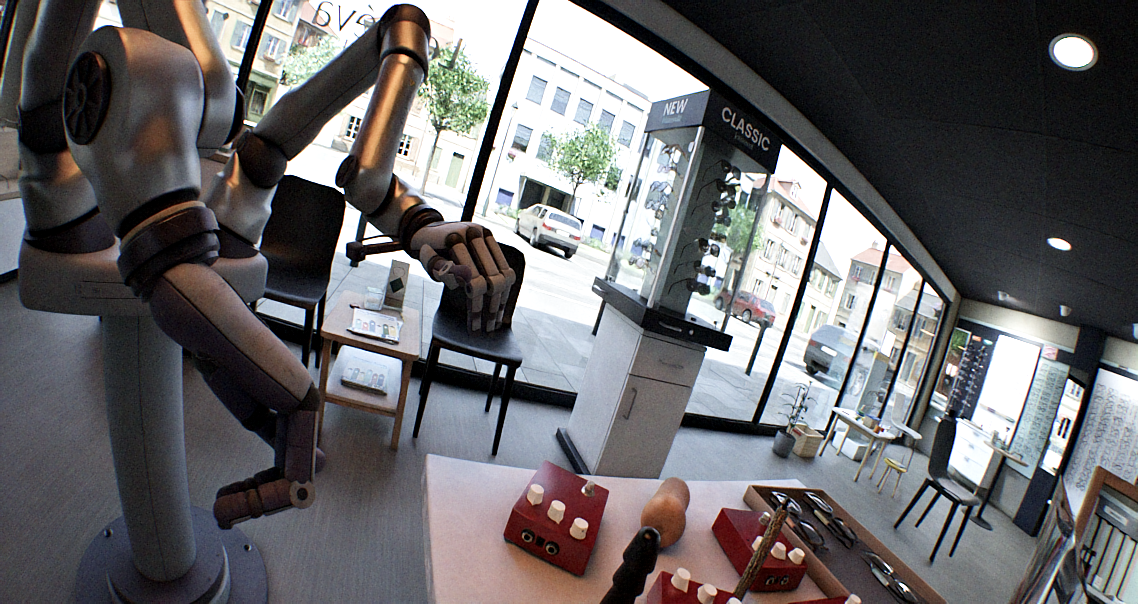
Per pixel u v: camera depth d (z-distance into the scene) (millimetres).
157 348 487
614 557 422
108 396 435
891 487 3226
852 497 2756
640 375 1887
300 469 197
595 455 1965
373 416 1784
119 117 116
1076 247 1750
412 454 1656
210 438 1118
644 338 1847
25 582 284
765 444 3390
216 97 192
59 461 586
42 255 263
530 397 2654
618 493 554
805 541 540
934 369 5190
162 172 141
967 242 3198
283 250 1737
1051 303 2897
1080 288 2133
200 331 155
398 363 2020
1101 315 2138
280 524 997
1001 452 2679
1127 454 1687
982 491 3789
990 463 3569
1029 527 2723
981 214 2511
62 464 589
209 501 901
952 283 4797
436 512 391
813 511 639
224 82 198
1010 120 1395
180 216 150
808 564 472
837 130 2837
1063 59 819
